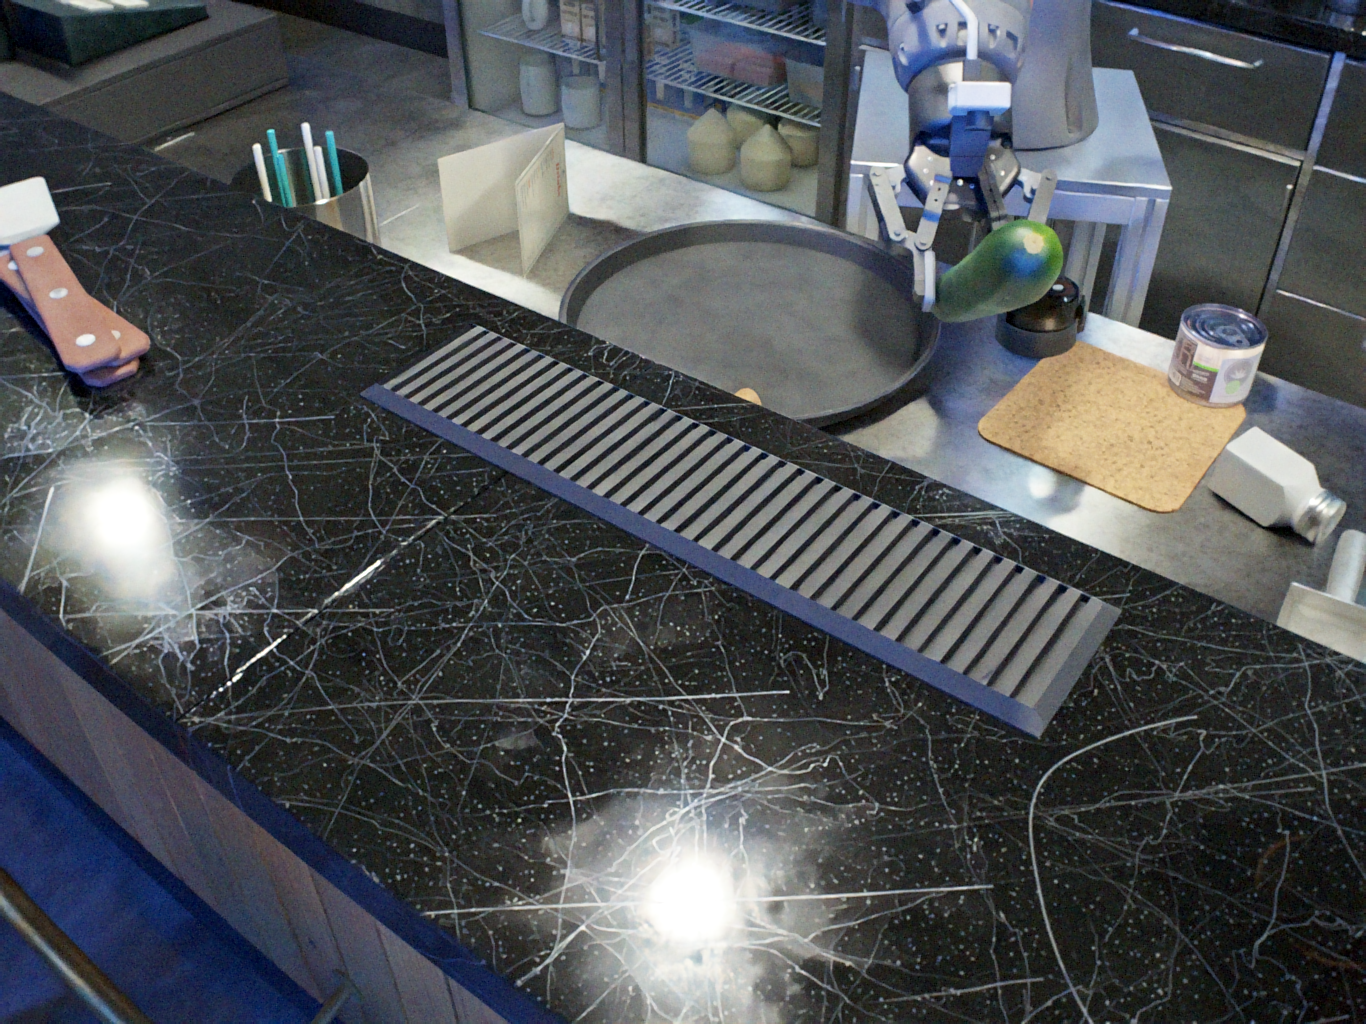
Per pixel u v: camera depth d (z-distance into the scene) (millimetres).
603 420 740
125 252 914
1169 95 2142
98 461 718
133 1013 1366
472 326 816
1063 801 532
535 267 1291
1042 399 1102
